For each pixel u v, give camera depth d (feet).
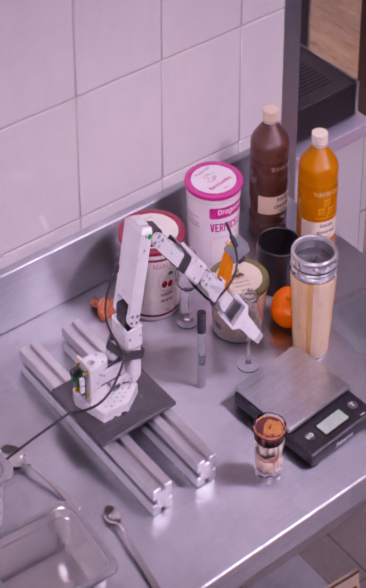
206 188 9.169
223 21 9.367
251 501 7.866
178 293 9.081
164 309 9.030
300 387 8.378
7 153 8.605
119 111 9.058
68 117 8.811
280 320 8.931
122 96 9.032
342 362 8.749
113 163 9.175
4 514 7.794
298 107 10.635
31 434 8.270
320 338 8.689
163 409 8.178
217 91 9.549
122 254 8.005
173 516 7.782
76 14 8.582
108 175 9.182
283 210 9.664
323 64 11.121
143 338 8.924
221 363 8.743
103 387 8.123
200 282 8.225
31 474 8.025
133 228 7.889
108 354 8.107
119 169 9.225
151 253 8.803
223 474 8.024
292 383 8.405
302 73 11.016
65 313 9.112
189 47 9.254
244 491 7.924
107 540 7.650
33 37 8.437
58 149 8.846
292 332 8.796
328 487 7.946
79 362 8.051
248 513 7.798
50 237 9.048
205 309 9.142
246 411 8.368
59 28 8.537
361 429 8.300
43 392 8.492
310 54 11.241
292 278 8.574
